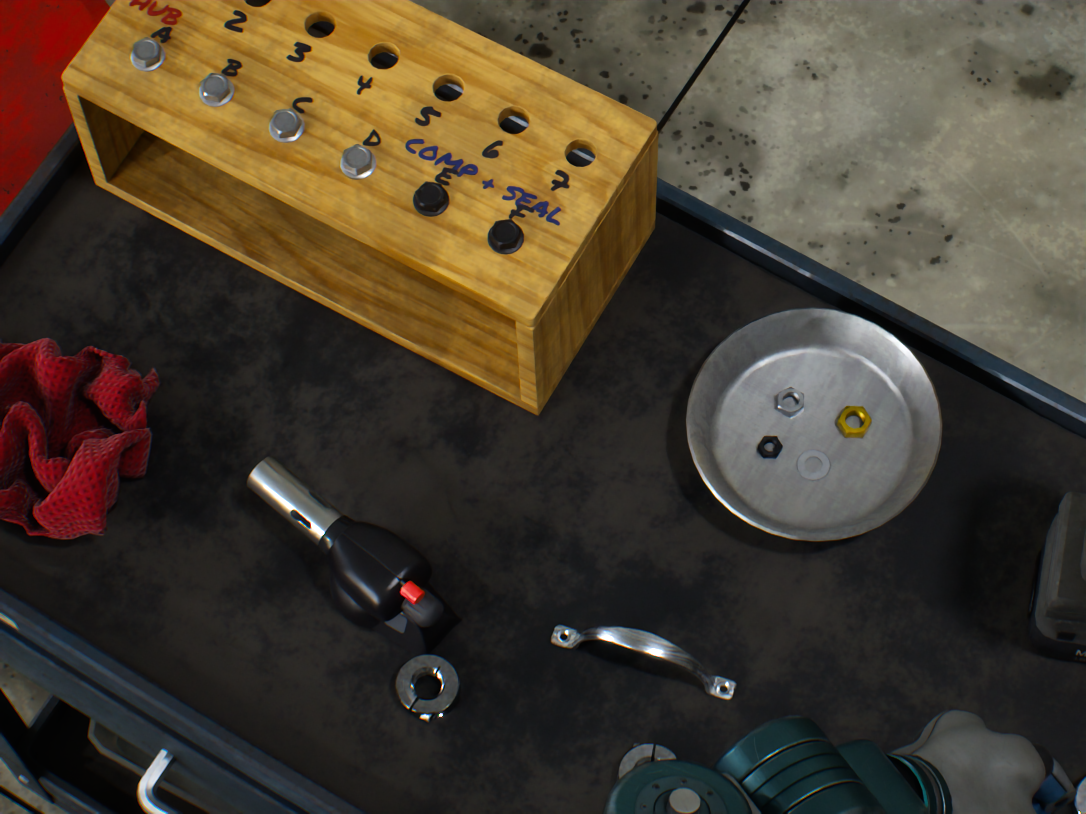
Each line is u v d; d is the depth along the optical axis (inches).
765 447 68.60
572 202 65.73
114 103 66.36
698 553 67.86
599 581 67.41
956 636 67.18
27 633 66.03
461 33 67.66
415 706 65.19
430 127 66.46
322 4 67.86
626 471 68.75
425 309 69.97
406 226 65.24
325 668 66.04
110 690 66.11
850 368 69.67
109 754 88.59
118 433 68.16
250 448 68.53
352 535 65.31
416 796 64.70
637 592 67.33
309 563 67.24
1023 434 69.68
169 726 65.69
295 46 67.28
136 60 66.67
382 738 65.31
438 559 67.46
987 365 69.64
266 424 68.84
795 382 69.43
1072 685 66.72
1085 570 63.99
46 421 68.17
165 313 70.07
